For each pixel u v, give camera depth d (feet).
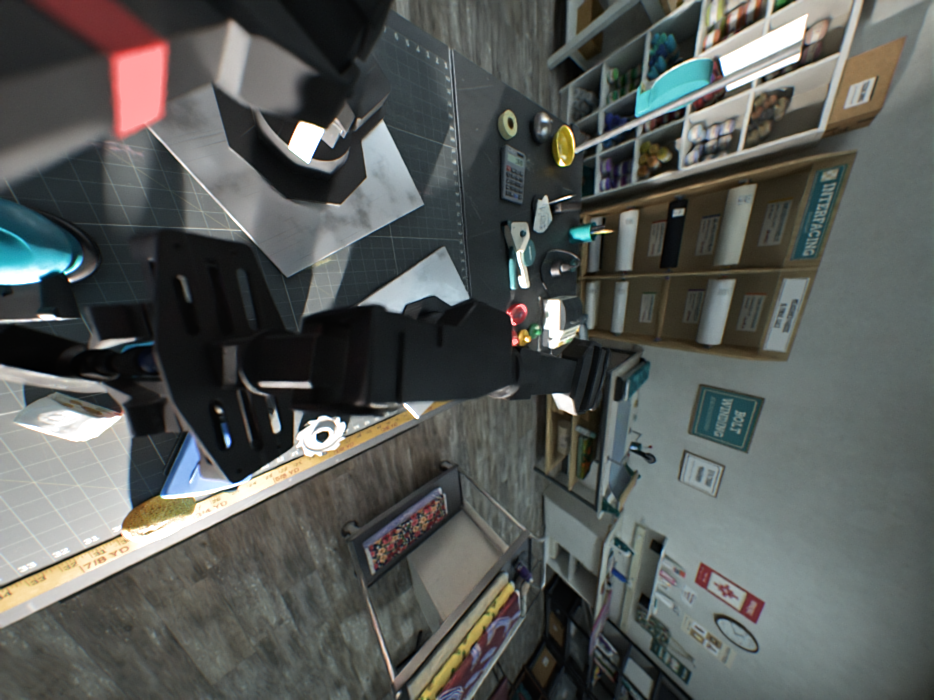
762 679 7.813
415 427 5.894
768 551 6.938
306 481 4.490
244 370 0.398
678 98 2.364
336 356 0.453
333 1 0.368
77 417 1.037
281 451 0.567
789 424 6.049
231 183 1.227
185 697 3.878
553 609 13.624
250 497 1.556
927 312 4.438
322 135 1.199
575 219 3.512
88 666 3.157
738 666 8.256
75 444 1.094
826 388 5.492
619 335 8.027
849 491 5.596
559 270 3.271
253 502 1.571
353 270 1.716
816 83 4.542
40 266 0.842
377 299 1.805
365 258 1.754
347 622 5.602
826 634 6.449
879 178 4.475
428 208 2.003
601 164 6.911
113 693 3.348
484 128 2.224
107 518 1.191
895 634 5.590
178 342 0.401
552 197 3.067
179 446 1.264
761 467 6.626
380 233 1.791
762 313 5.912
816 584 6.366
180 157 1.110
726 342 6.518
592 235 3.417
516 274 2.873
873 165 4.488
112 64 0.177
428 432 6.187
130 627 3.344
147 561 3.340
